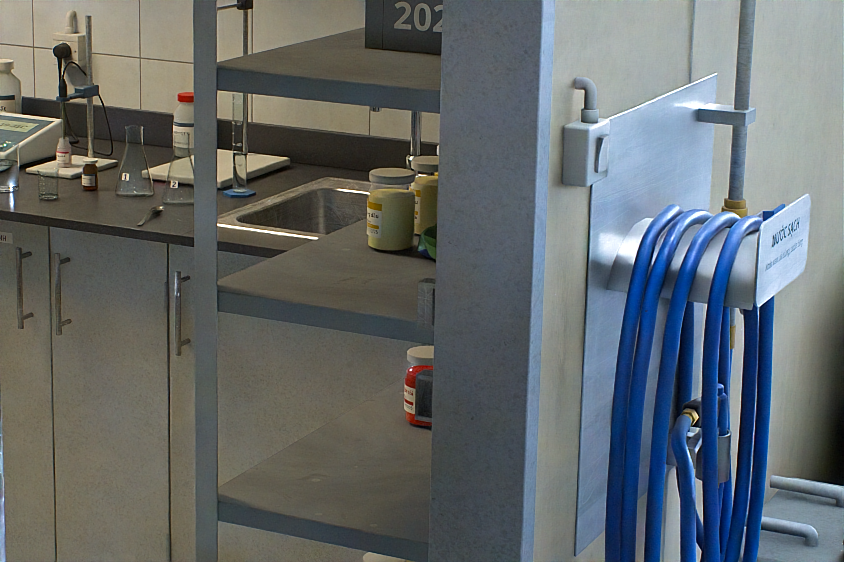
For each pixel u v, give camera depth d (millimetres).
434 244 2889
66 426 4171
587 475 2687
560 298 2521
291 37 4544
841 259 3863
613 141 2610
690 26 2848
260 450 3976
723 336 2923
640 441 2619
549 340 2505
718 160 3054
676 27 2793
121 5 4721
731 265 2597
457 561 2546
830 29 3559
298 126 4586
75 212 4055
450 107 2414
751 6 2868
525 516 2497
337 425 3127
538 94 2362
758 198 3282
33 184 4302
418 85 2553
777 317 3488
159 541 4132
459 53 2393
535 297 2432
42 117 4596
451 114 2415
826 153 3650
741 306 2583
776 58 3270
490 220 2423
